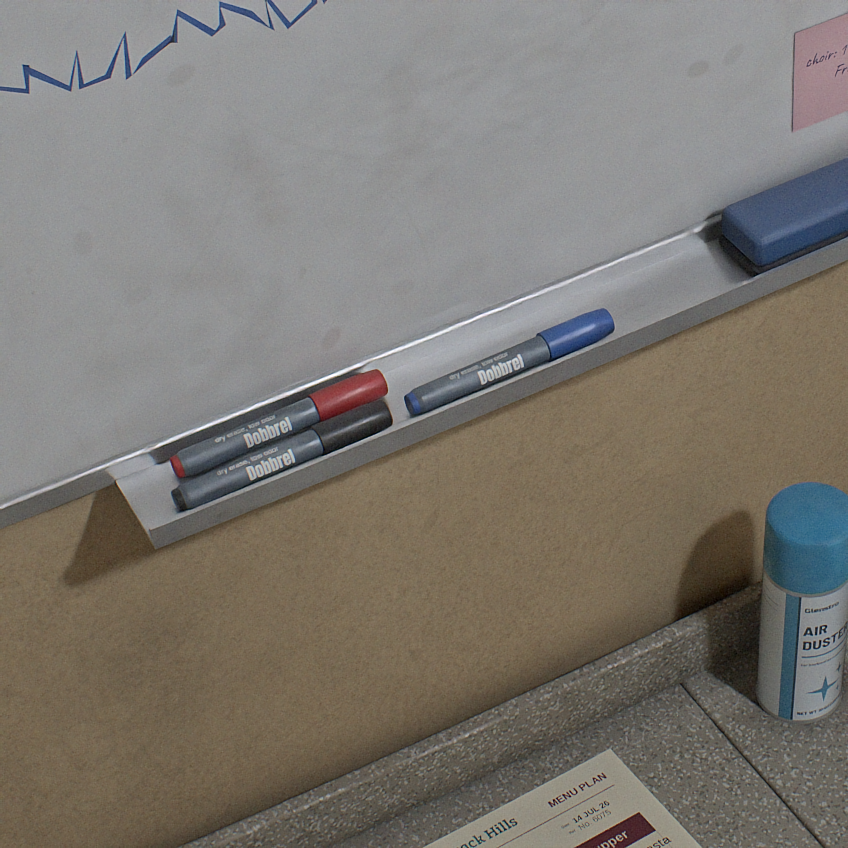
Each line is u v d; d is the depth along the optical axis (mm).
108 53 1034
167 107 1072
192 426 1194
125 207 1090
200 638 1307
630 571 1519
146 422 1174
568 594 1493
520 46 1186
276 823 1402
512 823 1472
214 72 1078
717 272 1327
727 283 1319
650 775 1509
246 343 1186
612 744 1533
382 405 1204
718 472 1514
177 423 1188
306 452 1181
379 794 1448
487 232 1247
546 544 1449
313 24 1098
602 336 1268
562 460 1411
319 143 1141
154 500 1165
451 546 1395
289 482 1171
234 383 1197
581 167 1262
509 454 1378
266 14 1077
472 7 1152
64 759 1295
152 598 1265
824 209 1326
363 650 1401
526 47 1188
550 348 1249
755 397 1491
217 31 1065
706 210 1343
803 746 1530
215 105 1089
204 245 1133
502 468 1381
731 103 1304
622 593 1528
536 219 1263
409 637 1421
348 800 1432
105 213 1084
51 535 1192
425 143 1184
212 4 1055
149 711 1316
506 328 1285
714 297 1290
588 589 1503
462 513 1383
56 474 1156
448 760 1470
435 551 1388
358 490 1317
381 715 1450
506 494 1397
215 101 1088
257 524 1282
